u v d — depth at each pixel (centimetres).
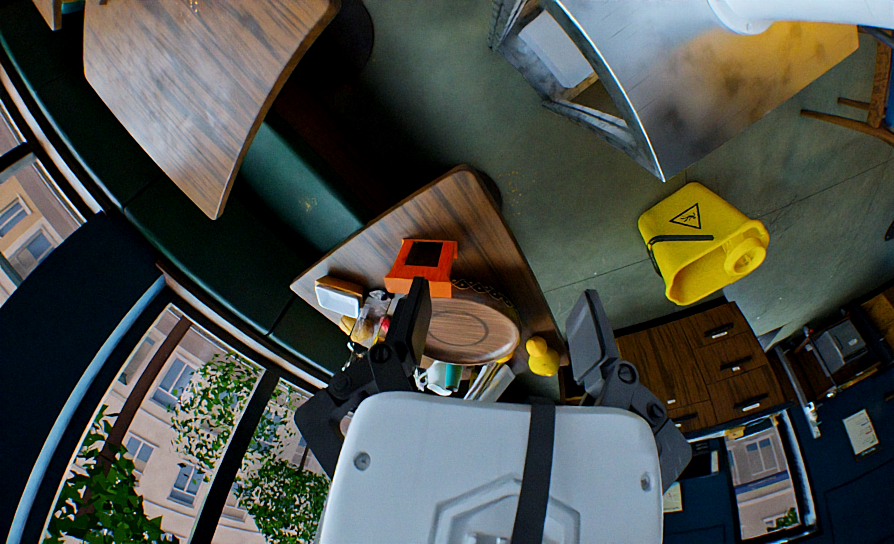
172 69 20.8
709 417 76.0
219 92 25.4
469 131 88.5
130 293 44.2
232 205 70.3
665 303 129.1
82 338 28.5
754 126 40.2
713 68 10.3
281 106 62.3
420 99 81.8
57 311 22.9
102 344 33.5
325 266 53.9
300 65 72.3
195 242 59.3
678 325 121.2
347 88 81.2
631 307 140.0
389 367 8.8
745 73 8.3
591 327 9.2
